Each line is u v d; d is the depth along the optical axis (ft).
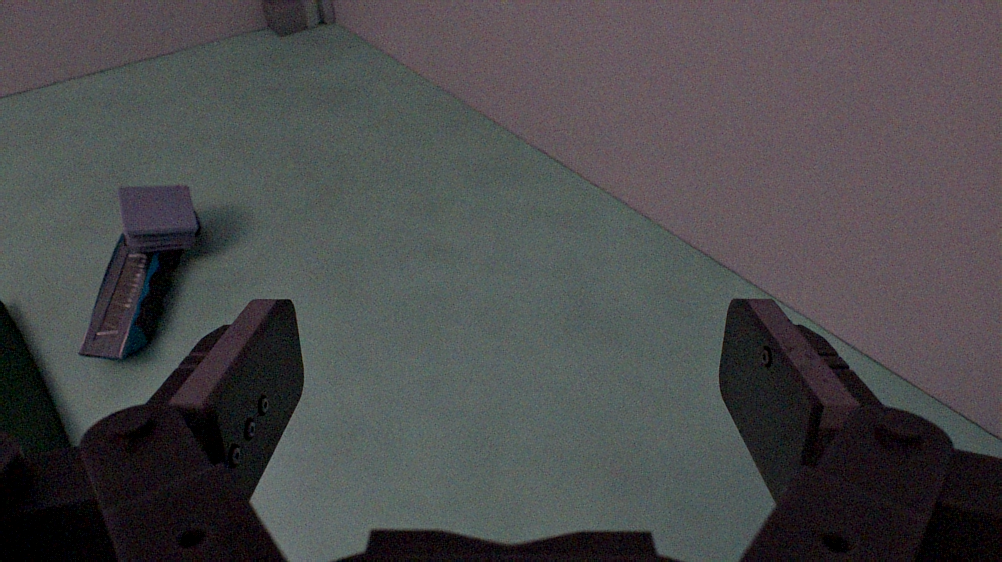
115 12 2.489
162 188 1.700
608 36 1.755
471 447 1.360
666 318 1.637
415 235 1.860
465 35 2.242
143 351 1.535
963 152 1.215
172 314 1.623
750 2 1.410
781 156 1.508
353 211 1.936
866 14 1.243
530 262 1.783
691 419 1.419
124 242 1.680
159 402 0.335
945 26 1.153
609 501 1.277
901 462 0.263
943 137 1.230
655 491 1.294
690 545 1.215
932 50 1.184
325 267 1.756
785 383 0.334
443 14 2.289
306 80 2.533
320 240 1.838
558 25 1.881
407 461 1.334
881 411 0.294
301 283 1.710
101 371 1.491
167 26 2.631
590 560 0.225
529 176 2.081
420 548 0.234
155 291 1.581
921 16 1.175
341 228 1.878
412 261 1.779
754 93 1.494
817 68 1.359
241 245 1.817
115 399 1.435
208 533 0.212
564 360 1.534
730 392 0.418
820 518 0.214
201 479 0.235
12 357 1.455
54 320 1.603
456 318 1.627
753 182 1.596
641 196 1.914
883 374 1.517
